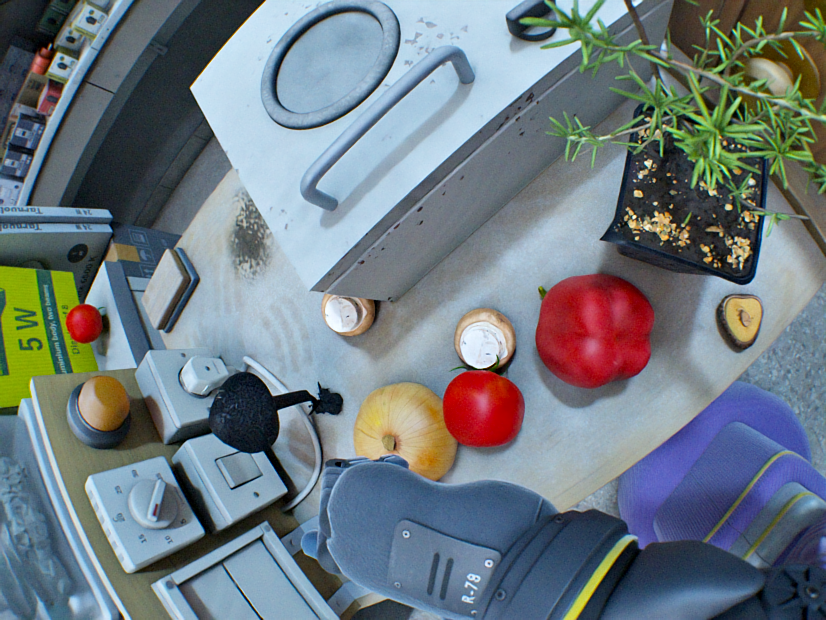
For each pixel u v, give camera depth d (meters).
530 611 0.082
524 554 0.098
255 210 0.415
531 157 0.267
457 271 0.332
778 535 0.368
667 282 0.271
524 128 0.222
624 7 0.163
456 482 0.328
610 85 0.236
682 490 0.694
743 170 0.160
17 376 0.355
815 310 0.729
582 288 0.236
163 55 1.030
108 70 0.709
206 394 0.369
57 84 0.648
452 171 0.219
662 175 0.181
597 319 0.222
